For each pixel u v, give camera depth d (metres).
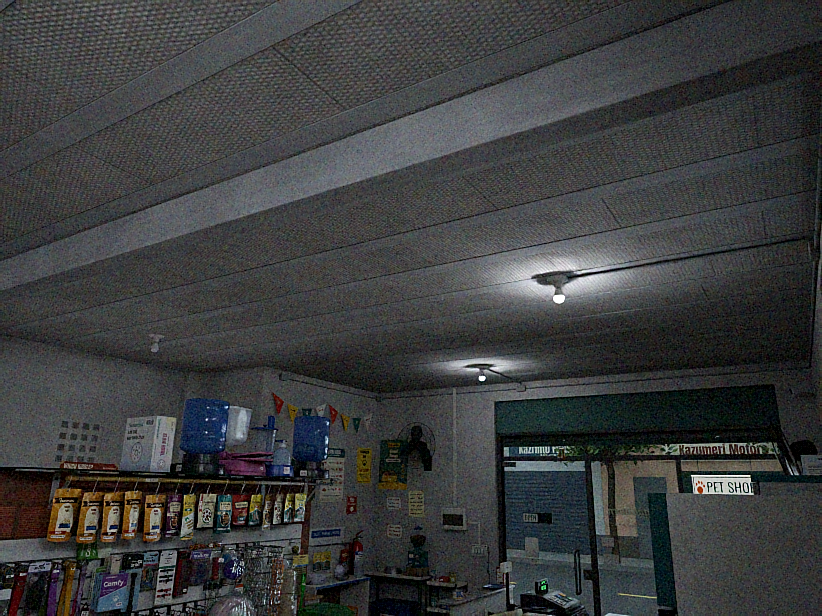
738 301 3.829
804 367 5.404
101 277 3.614
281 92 1.881
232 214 2.348
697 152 2.166
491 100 1.813
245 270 3.445
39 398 5.278
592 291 3.693
